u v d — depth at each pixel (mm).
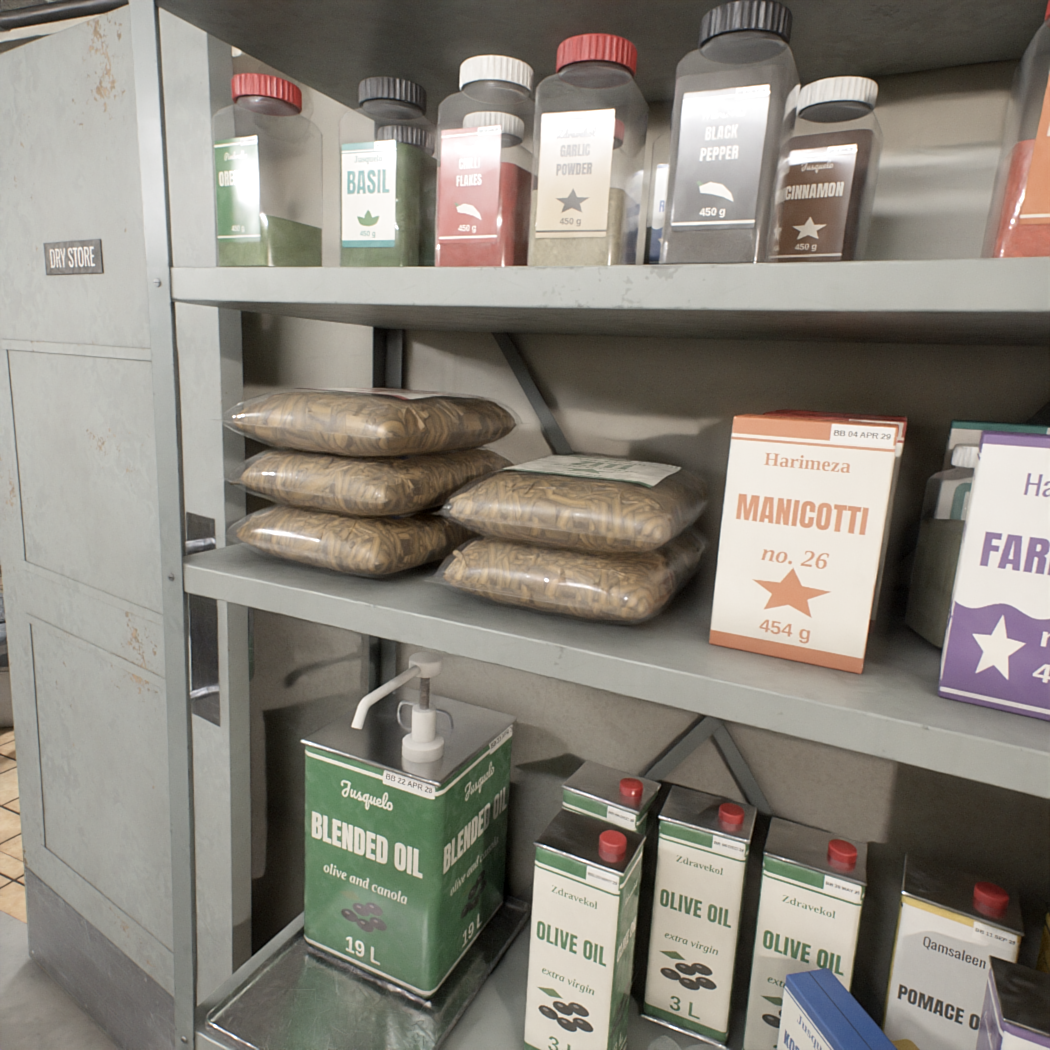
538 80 975
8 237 1506
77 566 1535
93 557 1491
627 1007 1043
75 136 1316
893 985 953
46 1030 1757
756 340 1035
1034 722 612
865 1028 874
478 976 1167
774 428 686
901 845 1059
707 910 1047
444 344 1244
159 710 1422
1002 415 929
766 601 714
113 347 1337
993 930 889
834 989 925
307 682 1495
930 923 920
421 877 1076
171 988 1532
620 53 689
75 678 1606
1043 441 587
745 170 622
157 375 889
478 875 1196
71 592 1565
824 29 804
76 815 1689
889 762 1048
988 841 1011
